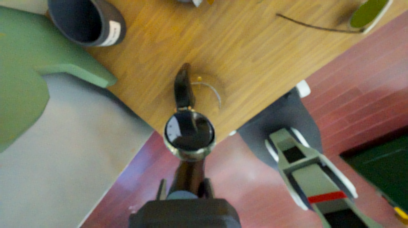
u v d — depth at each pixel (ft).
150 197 5.639
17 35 0.940
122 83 1.302
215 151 4.754
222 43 1.120
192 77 1.108
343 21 1.020
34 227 0.706
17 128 0.654
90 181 0.912
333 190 1.974
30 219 0.711
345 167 4.448
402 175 3.421
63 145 0.938
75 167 0.907
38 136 0.895
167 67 1.218
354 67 3.653
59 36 1.155
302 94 3.344
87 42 1.020
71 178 0.867
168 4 1.080
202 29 1.105
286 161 2.599
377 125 4.011
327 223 1.782
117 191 5.694
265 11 1.035
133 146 1.259
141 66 1.238
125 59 1.234
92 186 0.904
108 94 1.446
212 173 5.031
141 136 1.389
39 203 0.749
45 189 0.785
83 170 0.923
